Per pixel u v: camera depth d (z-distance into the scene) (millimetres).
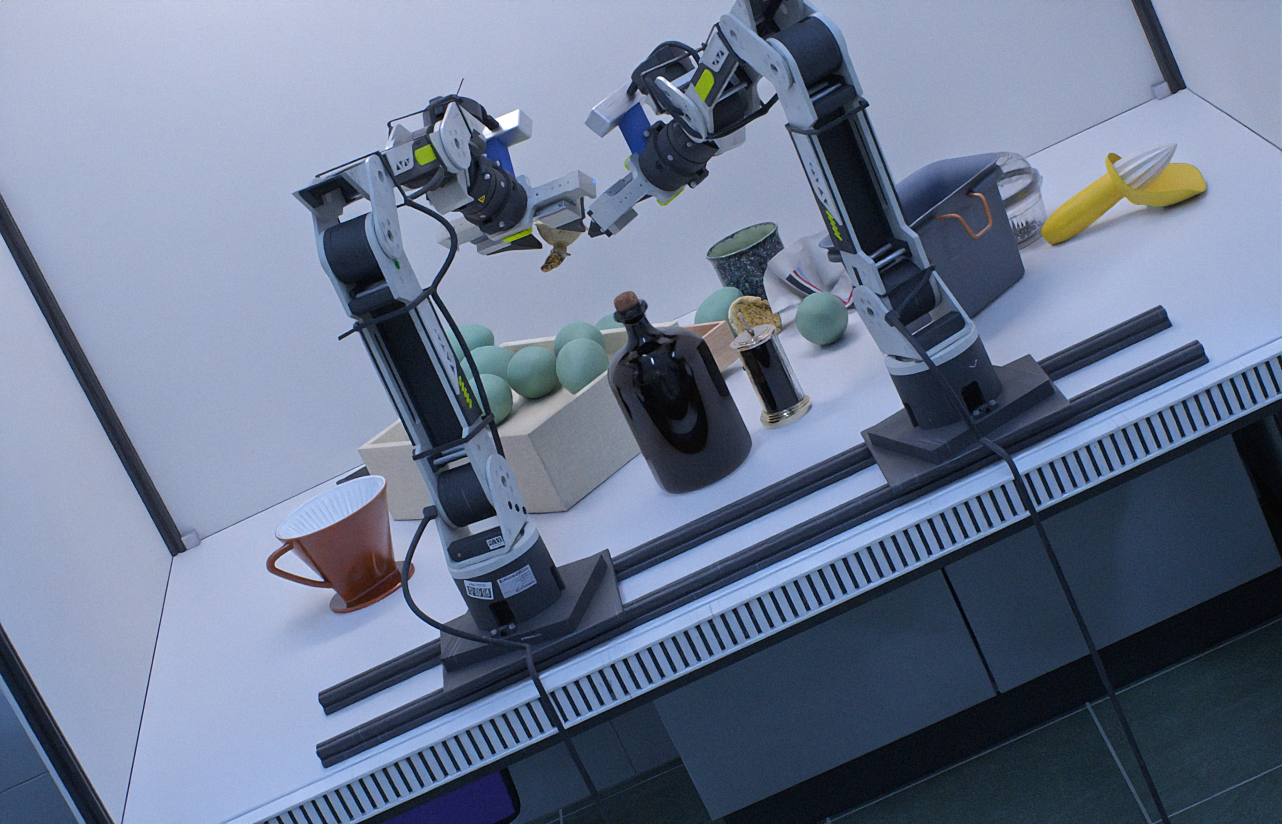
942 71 3626
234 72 3545
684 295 3677
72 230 3582
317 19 3536
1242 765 3757
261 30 3534
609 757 4551
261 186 3588
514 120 3101
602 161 3619
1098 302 3056
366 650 3058
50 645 2948
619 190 3041
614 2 3564
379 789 2768
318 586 3189
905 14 3601
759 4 2753
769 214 3658
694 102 2916
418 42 3556
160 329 3627
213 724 3054
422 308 2778
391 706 2877
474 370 2824
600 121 3021
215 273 3614
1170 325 2895
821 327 3284
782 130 3629
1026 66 3633
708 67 2832
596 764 4553
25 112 3534
